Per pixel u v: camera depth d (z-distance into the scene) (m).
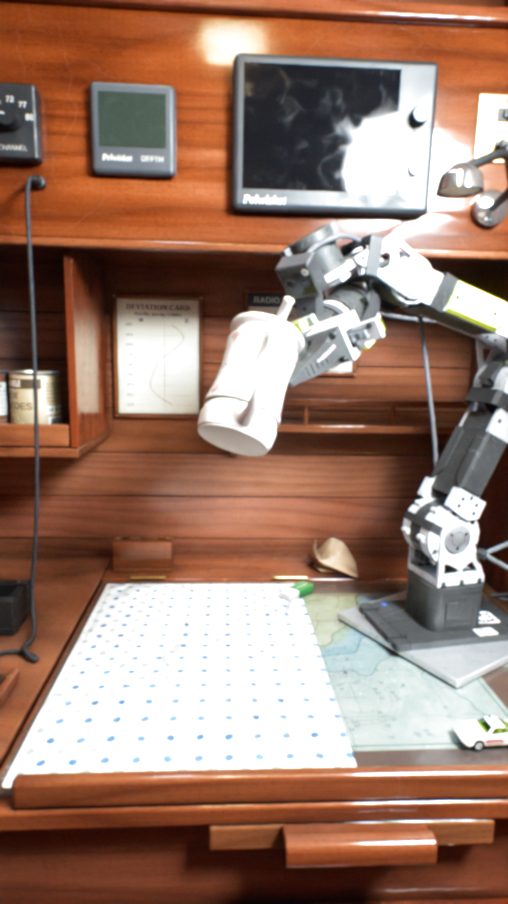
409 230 0.797
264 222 0.785
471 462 0.753
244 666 0.718
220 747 0.570
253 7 0.725
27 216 0.711
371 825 0.507
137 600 0.904
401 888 0.557
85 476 1.091
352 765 0.549
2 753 0.563
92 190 0.766
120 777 0.496
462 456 0.778
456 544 0.758
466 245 0.804
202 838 0.535
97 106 0.733
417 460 1.120
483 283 1.039
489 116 0.773
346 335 0.562
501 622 0.811
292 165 0.752
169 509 1.112
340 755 0.563
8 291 1.023
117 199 0.770
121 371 1.053
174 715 0.619
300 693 0.664
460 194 0.643
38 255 0.923
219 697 0.652
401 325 1.071
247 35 0.743
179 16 0.735
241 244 0.781
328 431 0.999
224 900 0.549
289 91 0.736
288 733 0.593
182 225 0.780
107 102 0.732
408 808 0.511
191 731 0.593
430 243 0.801
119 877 0.538
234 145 0.747
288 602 0.905
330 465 1.112
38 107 0.734
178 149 0.762
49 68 0.738
